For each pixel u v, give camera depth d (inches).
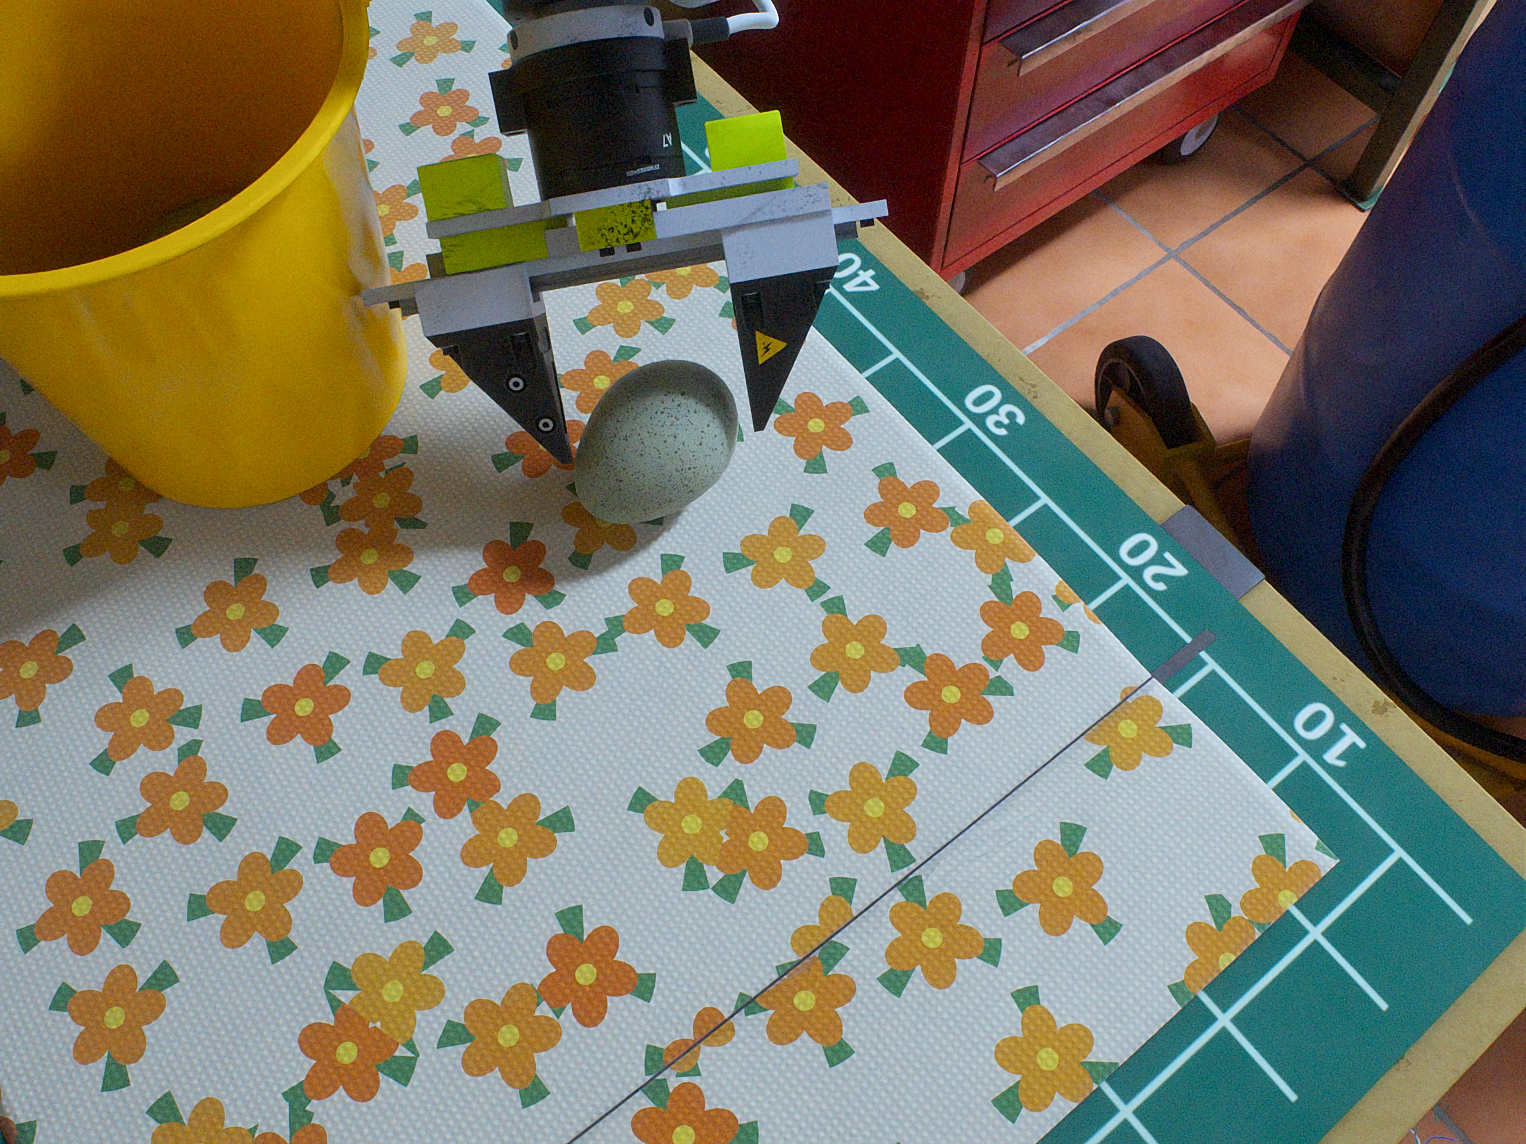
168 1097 16.90
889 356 22.87
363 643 20.13
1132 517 21.29
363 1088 16.98
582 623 20.30
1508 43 35.60
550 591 20.57
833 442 21.93
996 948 17.89
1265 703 19.70
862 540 21.01
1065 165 59.99
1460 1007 17.62
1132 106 56.94
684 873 18.40
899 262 24.09
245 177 22.00
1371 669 52.25
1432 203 39.52
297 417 19.53
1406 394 42.35
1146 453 57.86
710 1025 17.39
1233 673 19.94
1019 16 48.39
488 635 20.19
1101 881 18.33
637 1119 16.82
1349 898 18.25
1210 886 18.29
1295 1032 17.37
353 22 16.66
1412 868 18.45
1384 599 48.47
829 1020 17.43
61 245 20.81
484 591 20.57
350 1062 17.14
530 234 18.47
